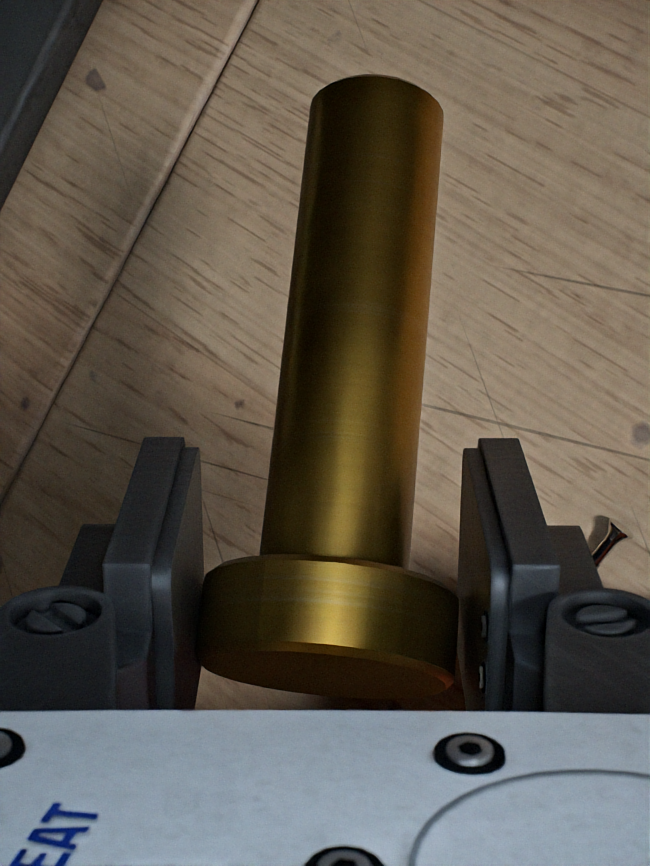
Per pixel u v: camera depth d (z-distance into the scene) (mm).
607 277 301
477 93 317
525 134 311
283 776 107
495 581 155
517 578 153
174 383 350
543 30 310
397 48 326
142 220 358
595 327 302
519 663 150
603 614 149
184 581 170
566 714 118
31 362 371
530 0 312
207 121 349
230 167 346
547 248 308
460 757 108
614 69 302
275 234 339
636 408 297
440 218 319
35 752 111
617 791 105
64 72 367
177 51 354
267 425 338
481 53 317
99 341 361
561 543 176
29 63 360
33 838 99
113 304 360
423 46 323
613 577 298
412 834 99
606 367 300
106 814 102
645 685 135
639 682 136
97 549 174
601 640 143
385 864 95
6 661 139
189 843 98
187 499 173
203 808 102
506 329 311
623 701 132
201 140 350
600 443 300
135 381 356
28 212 374
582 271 304
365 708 323
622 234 300
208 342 346
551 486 305
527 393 308
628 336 299
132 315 357
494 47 315
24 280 373
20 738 112
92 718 118
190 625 178
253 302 341
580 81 306
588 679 136
